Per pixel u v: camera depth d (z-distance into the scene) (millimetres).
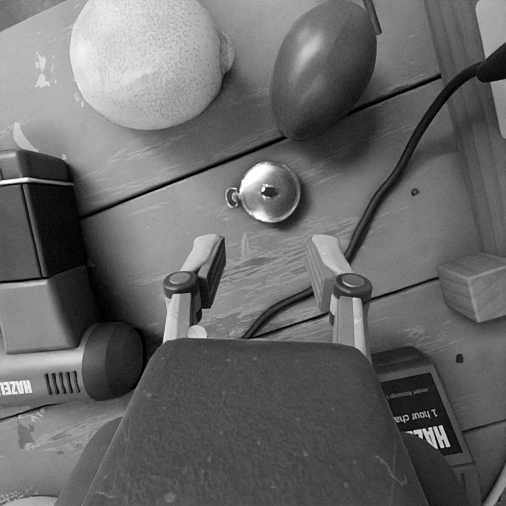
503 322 239
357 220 228
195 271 105
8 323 200
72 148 226
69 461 281
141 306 248
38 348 203
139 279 244
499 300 199
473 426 258
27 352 207
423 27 202
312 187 225
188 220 233
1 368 204
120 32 145
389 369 216
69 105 220
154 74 153
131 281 245
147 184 229
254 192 216
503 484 261
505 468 261
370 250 232
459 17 176
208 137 221
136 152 225
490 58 137
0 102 221
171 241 237
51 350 206
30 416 273
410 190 223
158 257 240
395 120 214
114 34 145
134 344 230
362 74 163
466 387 252
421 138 215
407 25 202
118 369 203
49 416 272
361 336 72
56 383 200
